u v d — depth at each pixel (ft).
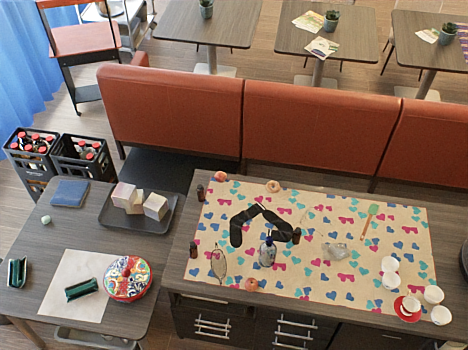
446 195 11.877
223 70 15.427
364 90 14.813
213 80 9.928
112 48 12.190
